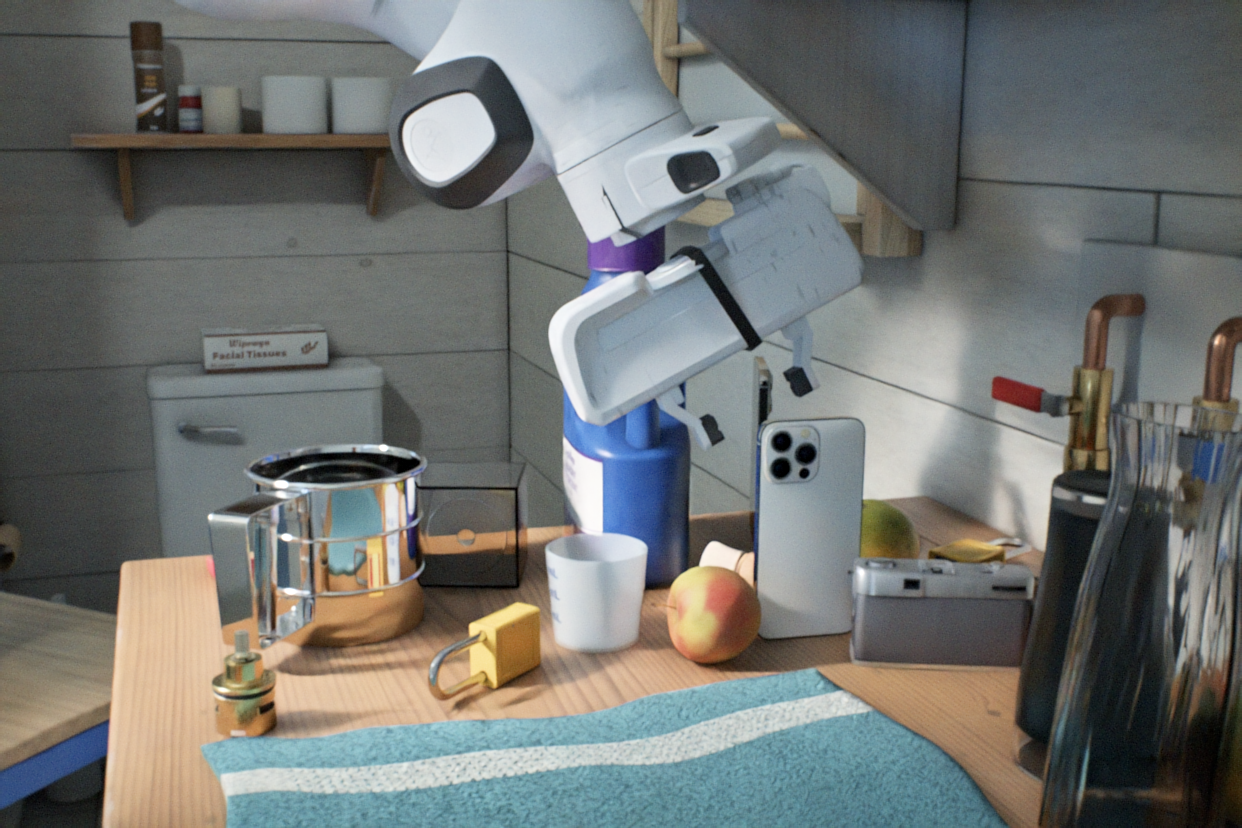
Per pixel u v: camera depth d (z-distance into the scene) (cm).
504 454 290.0
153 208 259.8
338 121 256.1
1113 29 100.7
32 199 253.4
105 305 260.8
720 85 167.4
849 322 142.4
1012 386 101.1
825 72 115.5
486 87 83.3
